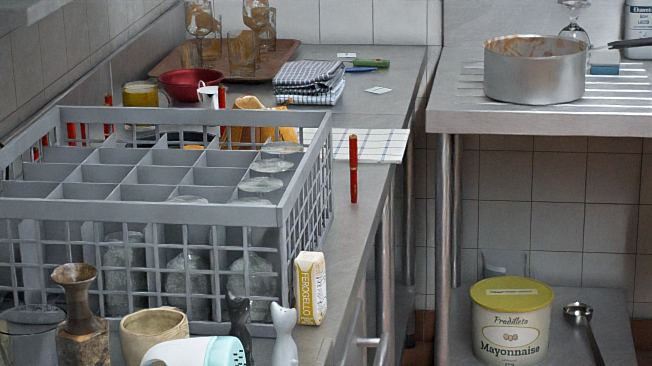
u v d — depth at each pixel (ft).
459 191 12.160
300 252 6.300
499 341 10.752
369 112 9.854
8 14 5.748
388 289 10.047
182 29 12.096
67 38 9.160
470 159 12.237
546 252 12.424
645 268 12.336
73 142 8.338
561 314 11.835
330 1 11.947
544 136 12.067
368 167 8.590
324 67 10.275
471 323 11.066
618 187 12.122
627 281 12.402
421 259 12.626
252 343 6.116
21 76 8.325
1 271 6.654
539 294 10.896
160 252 6.394
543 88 9.857
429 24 11.886
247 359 5.767
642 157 12.000
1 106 8.014
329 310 6.452
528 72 9.832
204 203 6.016
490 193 12.316
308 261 6.184
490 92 10.109
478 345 10.928
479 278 12.604
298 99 10.058
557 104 9.929
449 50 11.748
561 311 11.896
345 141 9.092
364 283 8.269
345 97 10.281
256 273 6.074
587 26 11.638
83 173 7.092
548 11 11.644
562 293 12.279
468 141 12.184
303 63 10.428
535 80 9.840
